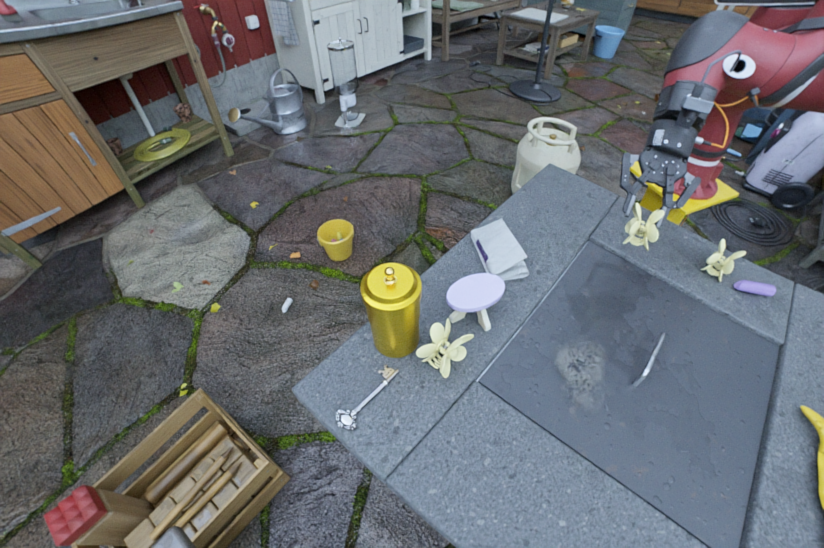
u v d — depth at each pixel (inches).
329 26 91.04
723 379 21.00
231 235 68.99
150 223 72.99
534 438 19.31
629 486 17.56
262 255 65.21
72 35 53.63
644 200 39.76
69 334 54.99
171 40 63.84
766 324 23.09
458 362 22.42
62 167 64.42
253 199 75.93
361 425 20.13
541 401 20.95
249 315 57.05
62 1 64.04
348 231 63.46
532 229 29.58
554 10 115.34
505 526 16.58
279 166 83.58
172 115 90.64
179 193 79.26
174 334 55.03
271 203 74.72
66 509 29.27
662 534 15.76
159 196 79.23
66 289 61.80
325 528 38.25
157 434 37.70
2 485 40.75
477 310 22.41
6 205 57.87
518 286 25.94
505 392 21.42
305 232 68.57
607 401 20.68
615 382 21.41
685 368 21.66
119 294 60.38
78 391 48.68
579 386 21.05
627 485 17.61
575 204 31.59
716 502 16.71
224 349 53.21
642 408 20.23
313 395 21.29
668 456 18.35
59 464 42.13
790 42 18.29
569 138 64.51
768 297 24.60
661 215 21.41
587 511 16.72
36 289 62.03
